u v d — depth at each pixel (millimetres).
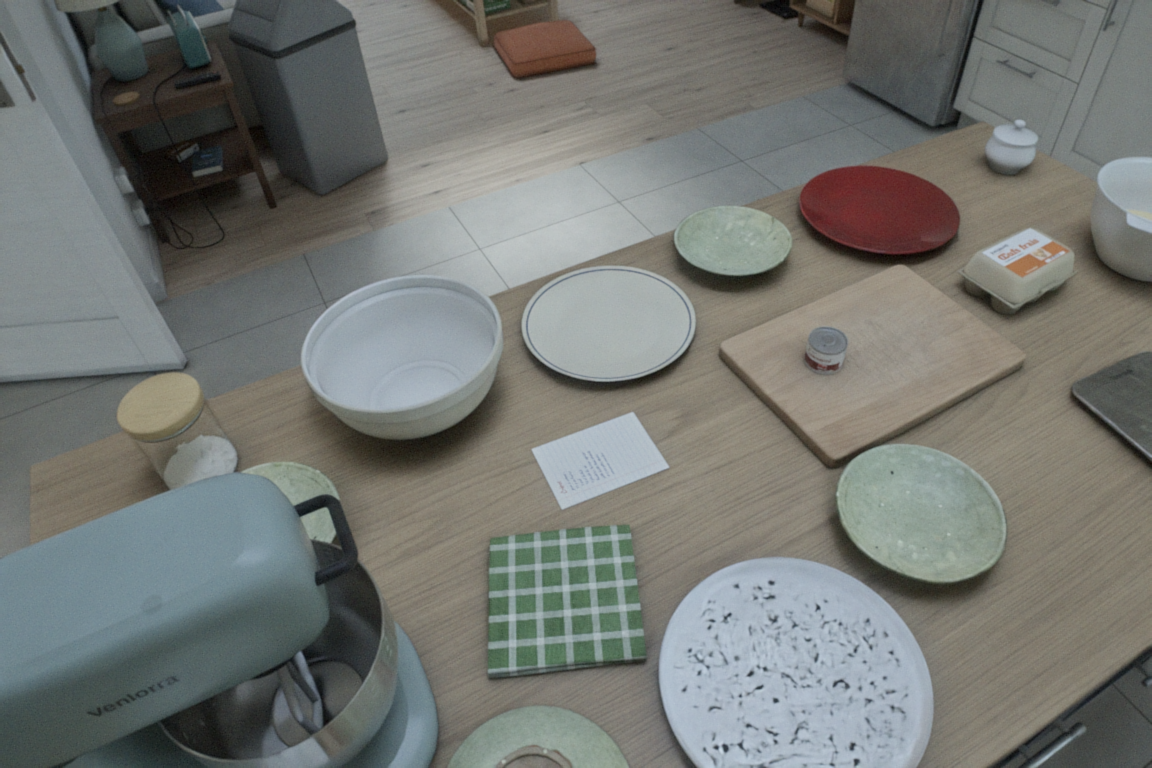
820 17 3953
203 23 3070
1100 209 1143
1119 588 817
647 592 849
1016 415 996
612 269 1223
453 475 977
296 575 523
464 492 958
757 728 730
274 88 2882
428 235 2939
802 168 3139
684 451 985
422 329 1104
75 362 2431
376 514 941
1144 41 2412
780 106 3526
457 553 897
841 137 3303
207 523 520
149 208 2813
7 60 1722
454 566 885
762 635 796
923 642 790
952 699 747
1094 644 775
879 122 3382
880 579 844
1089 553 849
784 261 1248
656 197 3039
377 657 612
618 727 748
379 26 4498
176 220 3124
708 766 708
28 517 2092
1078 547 855
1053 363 1058
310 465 1000
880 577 845
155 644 479
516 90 3778
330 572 552
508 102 3690
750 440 992
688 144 3319
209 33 3079
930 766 704
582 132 3441
